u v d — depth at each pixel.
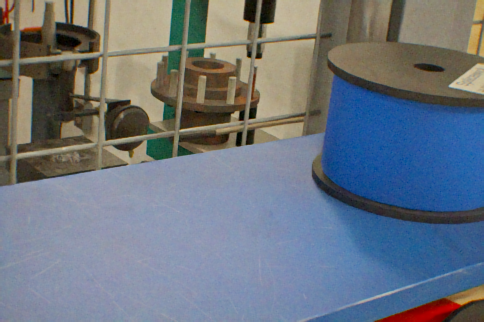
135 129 3.720
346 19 0.615
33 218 0.426
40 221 0.424
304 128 0.638
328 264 0.414
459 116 0.453
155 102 3.987
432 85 0.460
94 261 0.395
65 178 0.471
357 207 0.475
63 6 4.442
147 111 4.042
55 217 0.429
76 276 0.381
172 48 0.553
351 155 0.477
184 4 3.073
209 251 0.414
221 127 0.595
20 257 0.391
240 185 0.487
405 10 0.624
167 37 3.855
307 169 0.517
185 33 0.551
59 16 4.483
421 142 0.458
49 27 3.809
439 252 0.437
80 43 4.012
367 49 0.513
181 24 3.093
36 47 3.660
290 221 0.452
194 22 3.121
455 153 0.460
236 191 0.479
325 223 0.454
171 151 3.177
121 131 3.695
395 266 0.419
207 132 2.352
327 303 0.382
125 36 4.085
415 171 0.463
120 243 0.412
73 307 0.359
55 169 3.199
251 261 0.409
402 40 0.631
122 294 0.372
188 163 0.507
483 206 0.481
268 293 0.385
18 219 0.424
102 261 0.395
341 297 0.388
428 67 0.499
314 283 0.397
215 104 2.875
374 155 0.469
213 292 0.381
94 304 0.363
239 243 0.424
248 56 2.905
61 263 0.390
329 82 0.635
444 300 0.604
